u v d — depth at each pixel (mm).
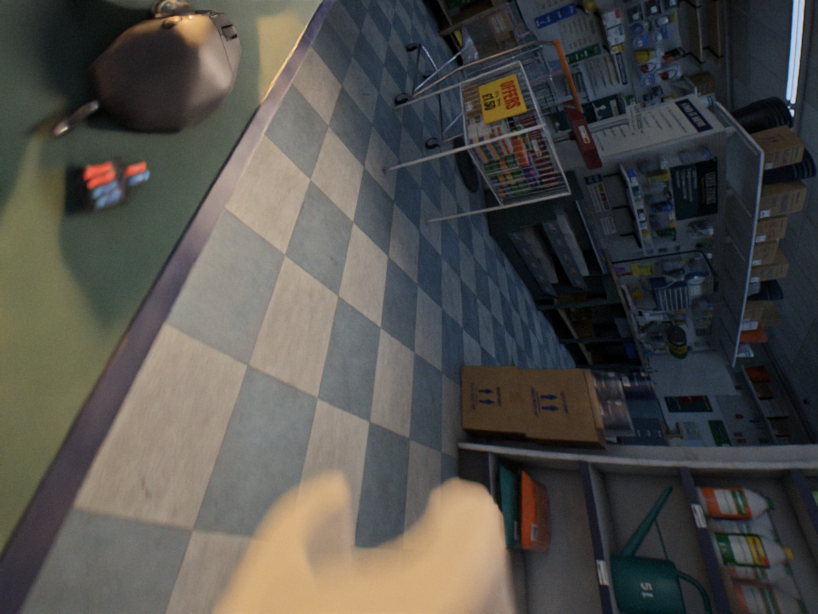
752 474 1094
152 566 538
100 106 218
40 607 414
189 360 734
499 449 1404
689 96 2923
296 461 846
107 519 521
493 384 1648
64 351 163
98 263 190
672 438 5842
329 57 1749
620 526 1274
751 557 888
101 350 176
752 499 975
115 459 565
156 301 208
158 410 650
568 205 3415
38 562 125
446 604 86
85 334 173
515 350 2653
